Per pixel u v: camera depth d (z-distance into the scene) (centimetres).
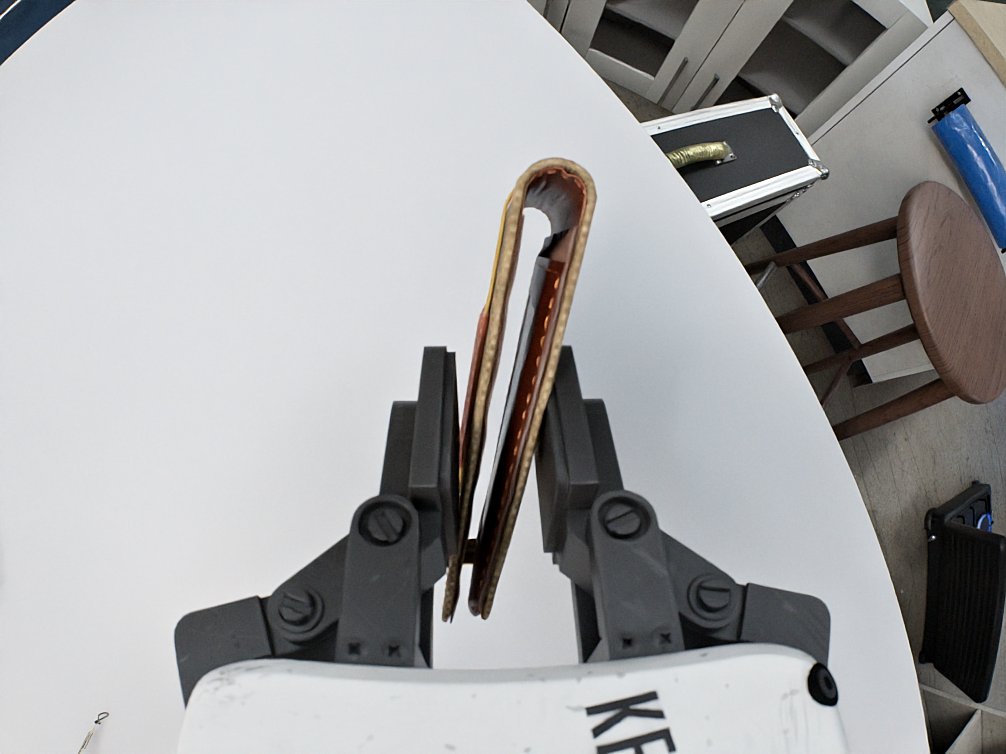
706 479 25.2
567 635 23.2
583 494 9.0
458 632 22.6
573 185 10.1
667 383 25.7
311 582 7.9
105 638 19.6
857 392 125.1
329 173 25.3
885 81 66.2
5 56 37.6
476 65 27.4
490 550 11.5
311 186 25.0
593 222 26.6
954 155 55.2
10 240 21.9
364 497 23.1
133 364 22.4
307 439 23.2
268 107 25.5
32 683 17.5
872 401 125.5
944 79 53.2
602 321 25.8
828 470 26.3
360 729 5.1
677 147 59.7
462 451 13.5
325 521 22.7
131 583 20.5
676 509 24.8
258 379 23.2
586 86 28.1
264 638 7.2
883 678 24.8
